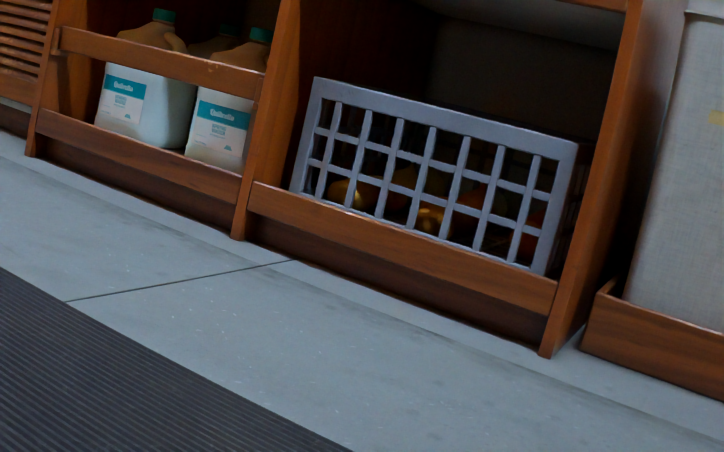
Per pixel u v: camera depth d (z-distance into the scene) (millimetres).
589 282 1071
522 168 1564
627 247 1399
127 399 634
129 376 678
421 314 1057
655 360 955
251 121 1353
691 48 969
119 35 1540
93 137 1439
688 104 972
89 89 1624
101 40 1449
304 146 1252
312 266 1194
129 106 1502
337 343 883
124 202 1345
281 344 847
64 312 789
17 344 689
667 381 944
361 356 856
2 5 1730
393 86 1564
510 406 785
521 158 1565
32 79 1660
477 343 976
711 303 951
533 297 977
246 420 639
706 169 958
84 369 674
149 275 988
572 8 1035
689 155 971
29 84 1661
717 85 948
